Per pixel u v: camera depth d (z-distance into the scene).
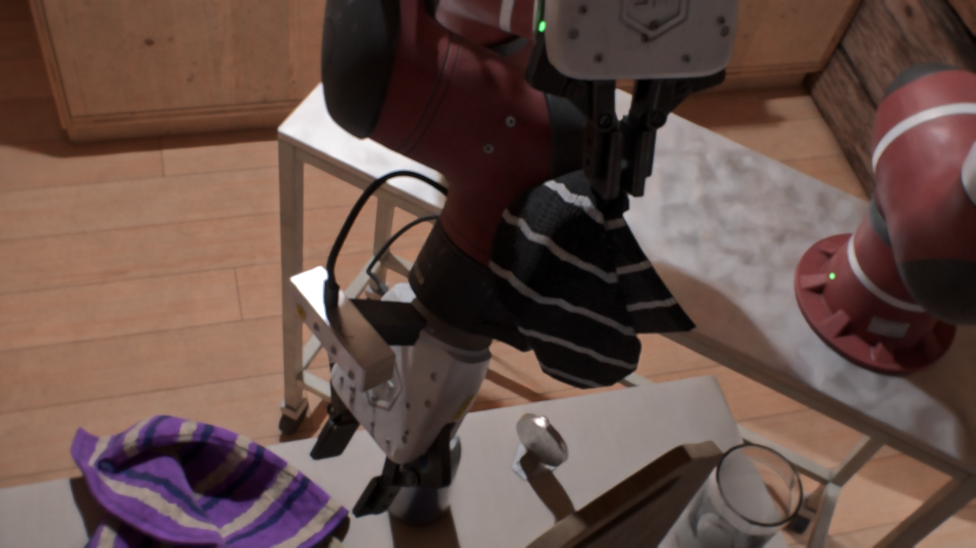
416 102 0.621
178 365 2.037
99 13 1.994
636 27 0.527
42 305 2.069
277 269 2.204
